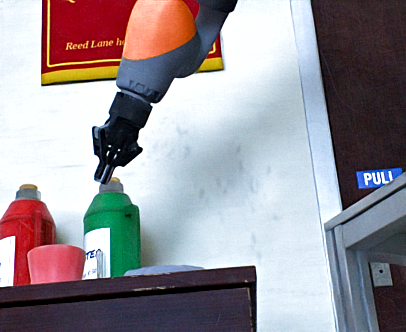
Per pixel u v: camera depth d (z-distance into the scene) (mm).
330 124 1985
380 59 2059
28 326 1318
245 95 2033
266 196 1907
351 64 2057
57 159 1983
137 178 1947
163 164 1960
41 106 2053
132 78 1453
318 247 1843
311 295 1794
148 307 1319
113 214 1691
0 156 1996
